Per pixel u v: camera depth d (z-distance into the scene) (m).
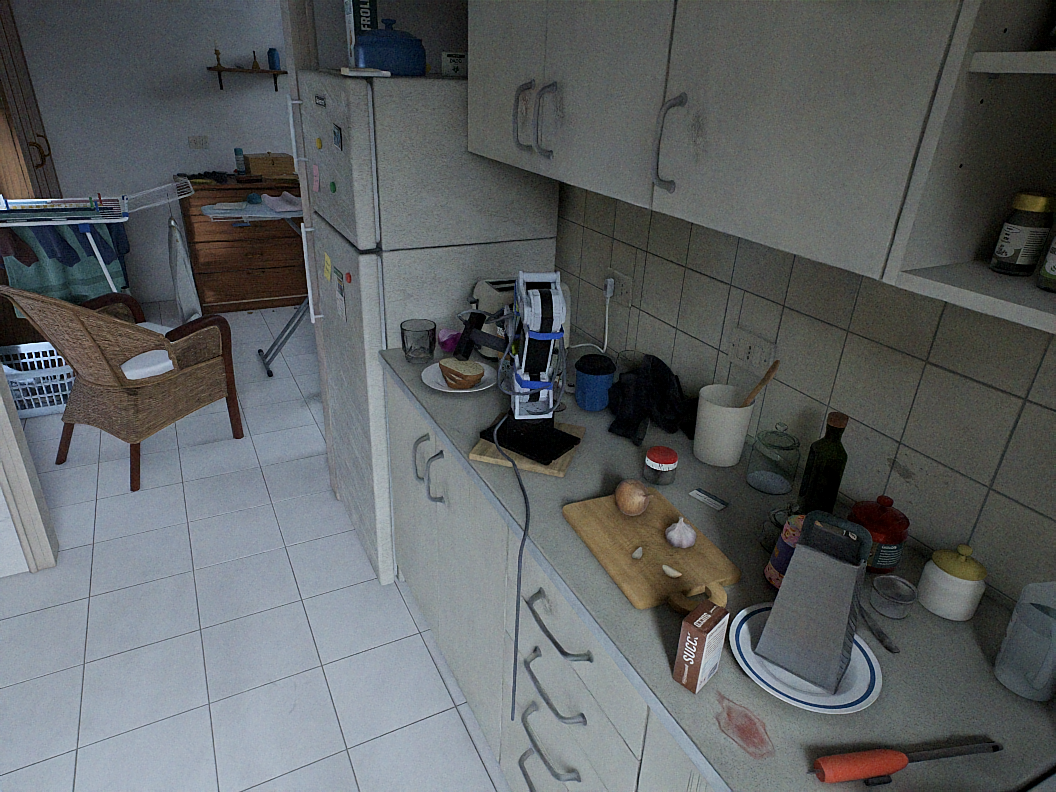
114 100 4.354
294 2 2.061
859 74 0.806
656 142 1.071
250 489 2.871
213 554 2.498
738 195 0.998
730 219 1.019
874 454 1.256
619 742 1.071
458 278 1.980
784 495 1.348
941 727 0.889
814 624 0.899
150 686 1.984
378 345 1.952
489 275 2.021
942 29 0.719
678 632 1.011
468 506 1.522
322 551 2.532
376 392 2.010
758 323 1.450
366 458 2.174
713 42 0.994
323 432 3.322
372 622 2.226
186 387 2.944
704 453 1.437
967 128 0.752
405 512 2.039
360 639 2.161
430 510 1.797
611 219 1.859
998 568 1.097
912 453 1.190
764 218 0.962
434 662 2.091
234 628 2.186
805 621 0.906
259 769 1.769
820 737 0.865
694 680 0.905
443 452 1.617
